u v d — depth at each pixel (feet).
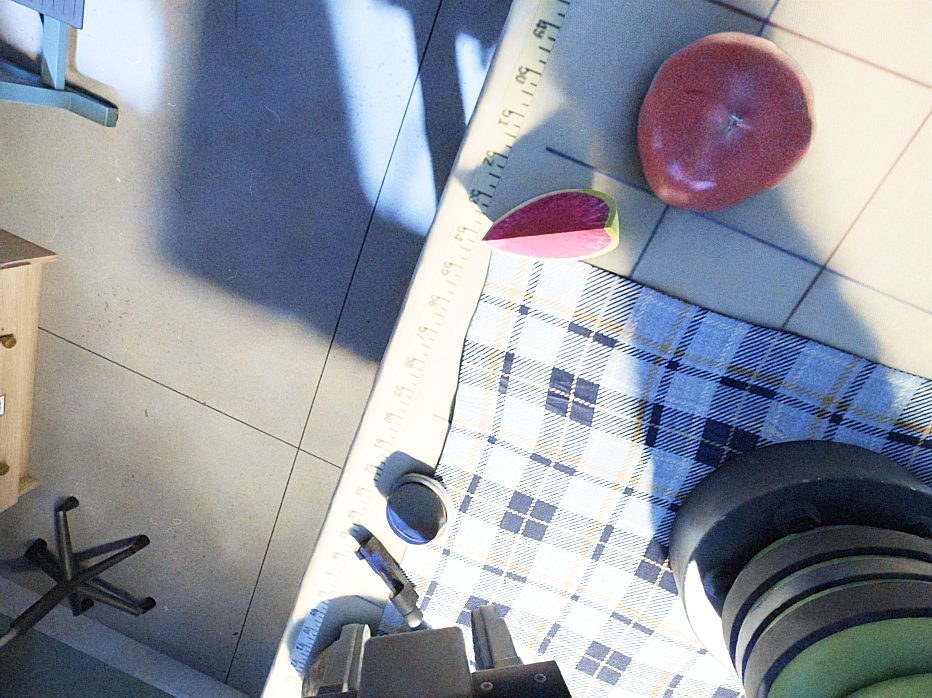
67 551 5.592
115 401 5.183
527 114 1.026
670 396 1.155
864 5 0.875
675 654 1.382
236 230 4.336
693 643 1.360
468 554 1.400
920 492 0.969
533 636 1.452
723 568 1.089
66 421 5.394
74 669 5.910
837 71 0.911
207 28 3.849
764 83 0.786
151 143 4.225
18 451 5.184
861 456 1.056
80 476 5.618
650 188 0.945
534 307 1.147
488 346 1.187
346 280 4.299
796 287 1.037
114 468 5.485
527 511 1.322
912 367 1.045
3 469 4.961
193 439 5.153
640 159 0.928
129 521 5.704
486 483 1.317
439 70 3.651
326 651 1.517
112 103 4.175
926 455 1.093
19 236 4.756
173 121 4.130
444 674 0.459
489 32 3.516
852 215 0.978
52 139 4.377
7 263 4.297
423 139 3.824
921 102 0.904
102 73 4.110
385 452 1.344
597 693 1.477
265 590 5.657
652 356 1.133
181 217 4.391
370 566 1.438
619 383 1.167
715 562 1.096
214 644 6.111
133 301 4.756
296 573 5.486
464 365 1.214
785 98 0.791
